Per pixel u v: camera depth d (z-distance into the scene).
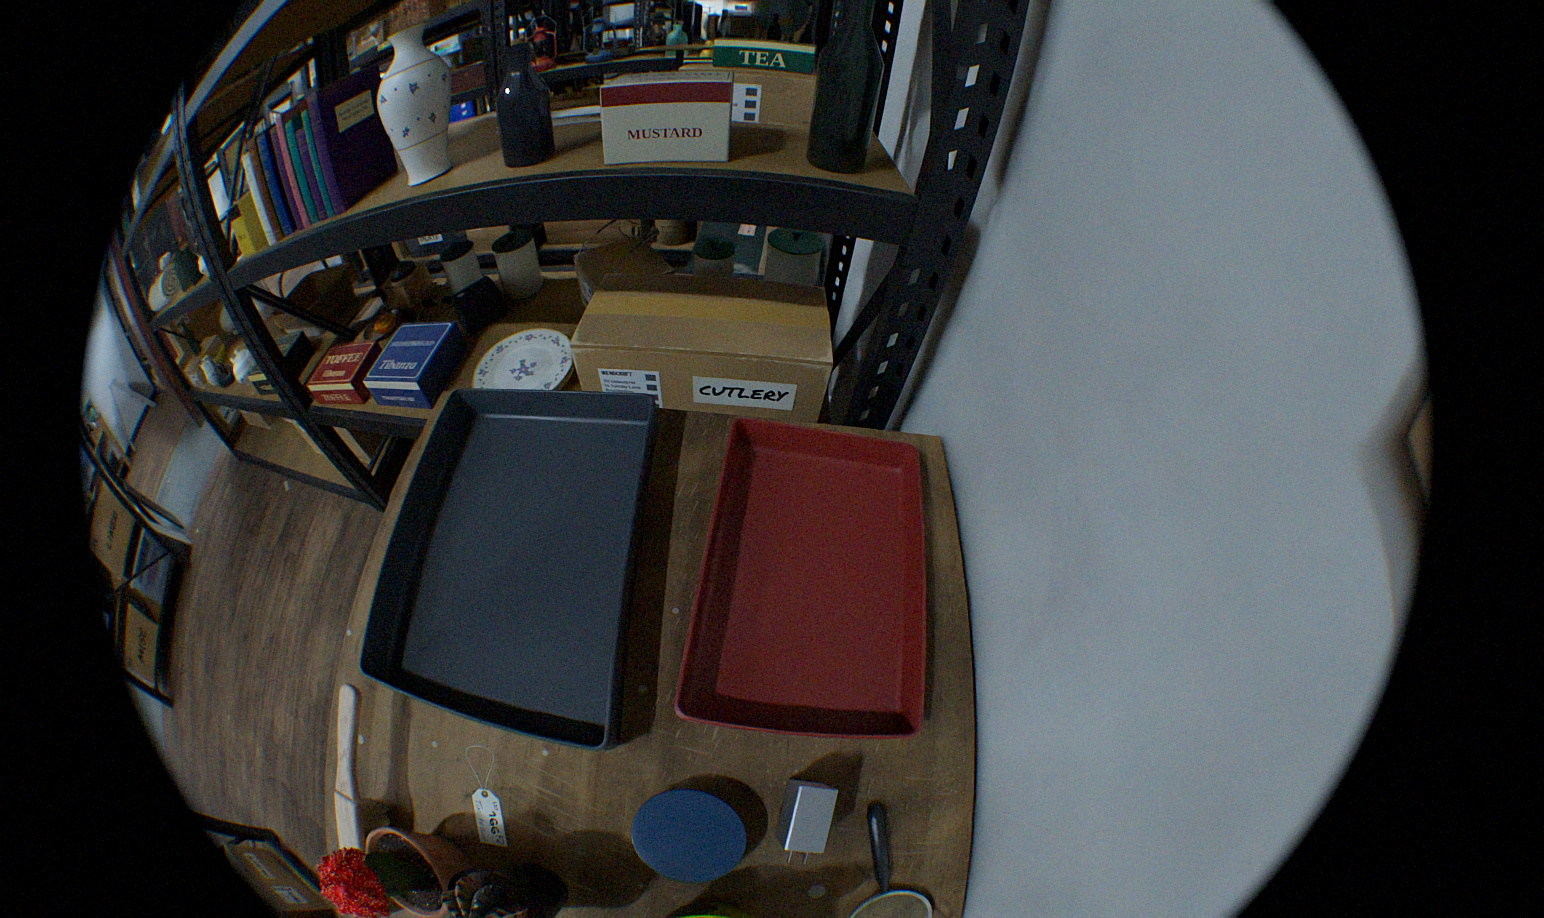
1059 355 0.330
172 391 0.911
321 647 0.892
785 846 0.230
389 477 1.346
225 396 0.770
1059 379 0.330
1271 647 0.082
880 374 0.611
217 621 0.708
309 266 2.438
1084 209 0.273
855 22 1.231
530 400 0.491
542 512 0.440
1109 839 0.130
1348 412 0.052
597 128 0.540
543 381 0.858
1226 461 0.145
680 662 0.369
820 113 0.547
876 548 0.447
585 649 0.362
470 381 0.875
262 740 0.531
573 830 0.256
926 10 0.536
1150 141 0.171
